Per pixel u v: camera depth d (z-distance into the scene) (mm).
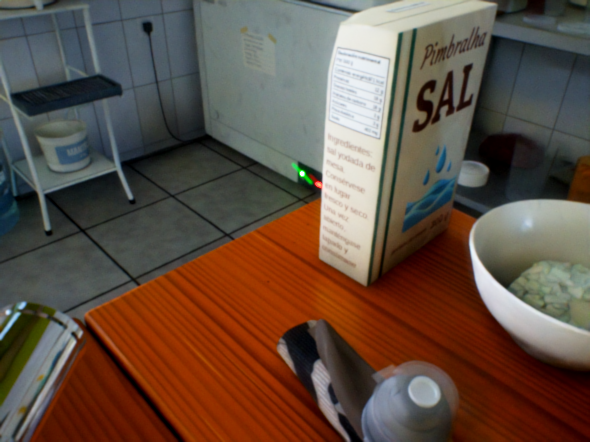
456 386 267
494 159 2010
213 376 270
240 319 304
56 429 243
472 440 241
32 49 2021
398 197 307
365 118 273
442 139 317
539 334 243
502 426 248
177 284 330
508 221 314
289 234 378
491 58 2115
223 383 266
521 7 1543
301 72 1982
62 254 1886
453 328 301
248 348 286
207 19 2298
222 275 338
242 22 2128
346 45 265
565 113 1984
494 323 305
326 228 334
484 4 295
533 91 2041
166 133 2607
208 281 333
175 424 249
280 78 2086
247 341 290
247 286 329
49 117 2178
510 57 2057
